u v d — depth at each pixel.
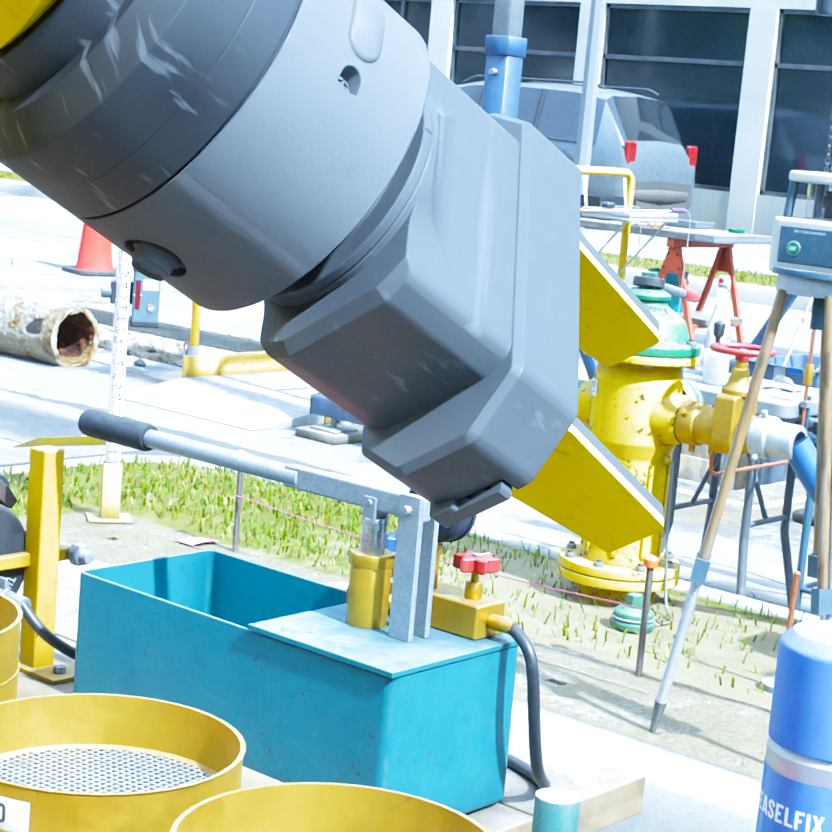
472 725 1.828
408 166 0.449
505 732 1.874
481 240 0.468
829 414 3.394
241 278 0.435
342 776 1.771
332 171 0.421
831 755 0.900
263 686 1.831
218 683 1.873
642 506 0.507
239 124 0.407
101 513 5.045
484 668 1.827
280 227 0.424
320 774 1.789
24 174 0.423
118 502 5.051
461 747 1.821
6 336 8.856
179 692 1.913
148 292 4.954
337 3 0.422
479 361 0.457
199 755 1.343
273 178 0.416
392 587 1.824
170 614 1.913
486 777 1.863
